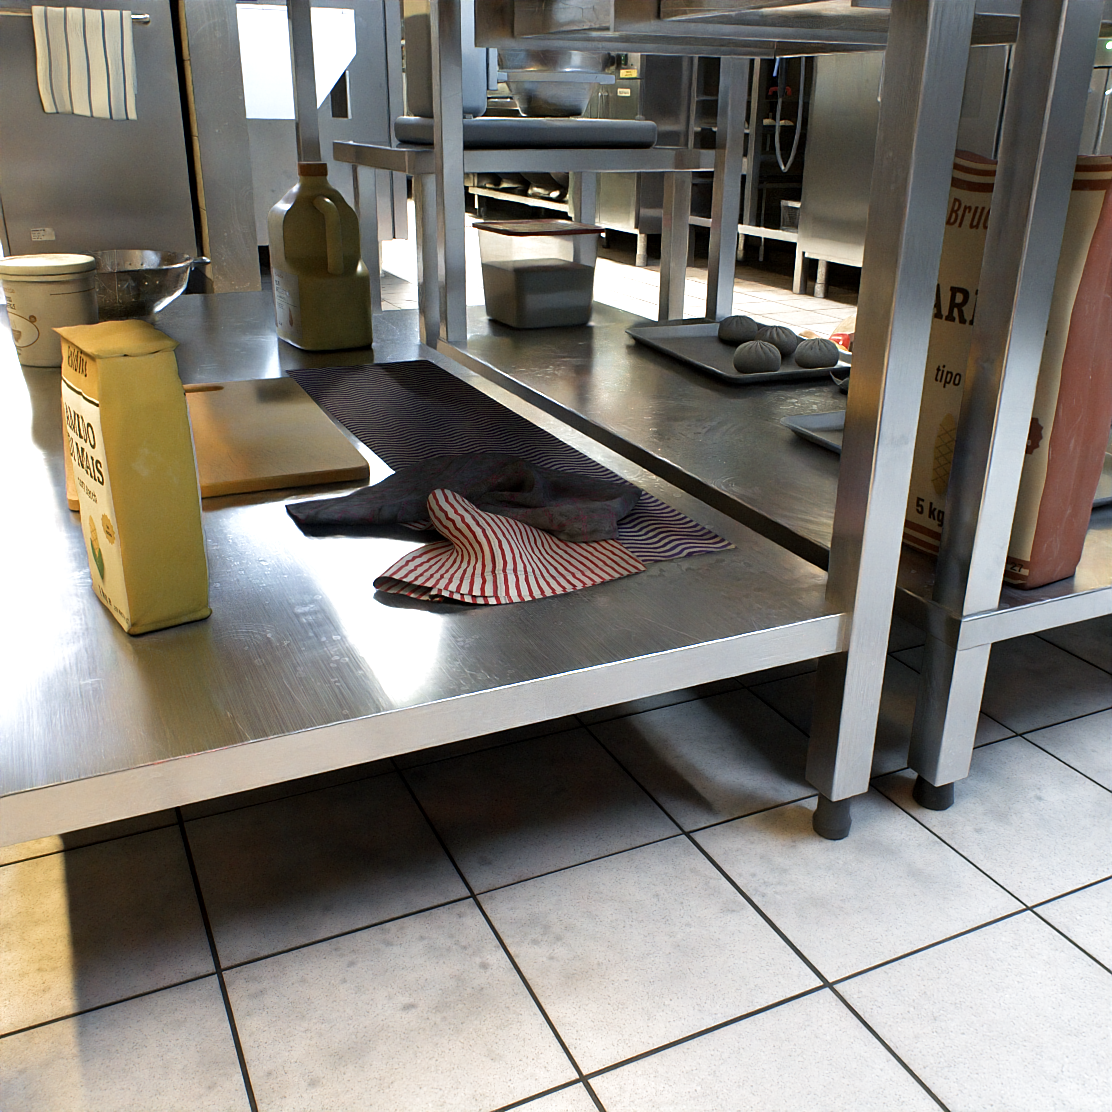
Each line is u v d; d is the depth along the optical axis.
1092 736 1.135
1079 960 0.834
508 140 2.086
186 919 0.862
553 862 0.933
